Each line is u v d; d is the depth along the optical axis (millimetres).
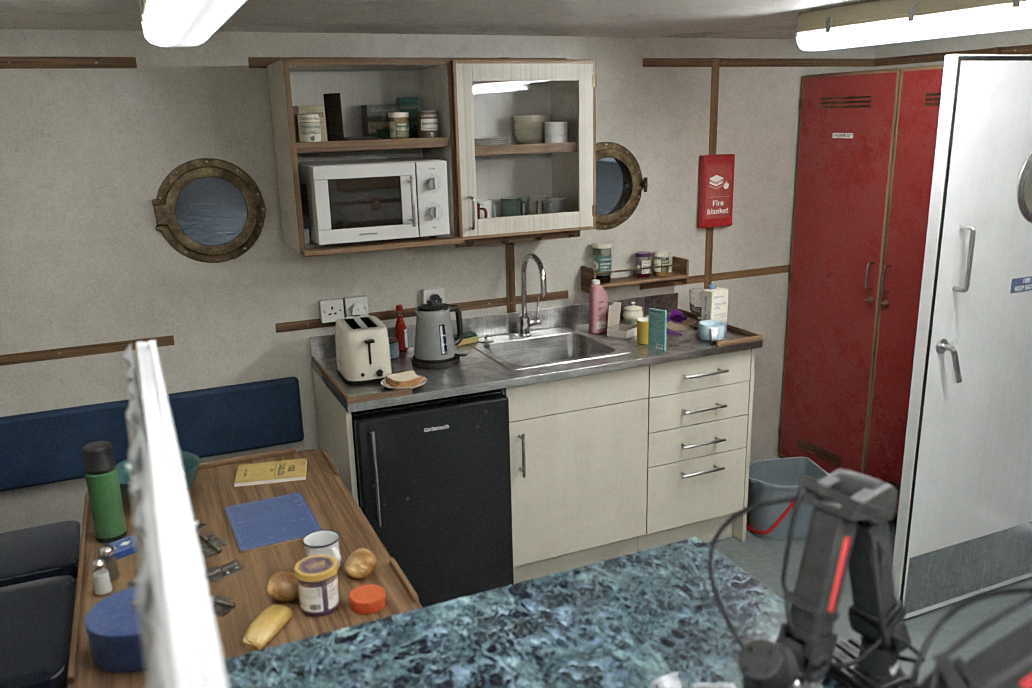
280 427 3277
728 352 3373
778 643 1243
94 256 2929
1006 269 2878
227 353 3186
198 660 572
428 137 3013
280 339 3253
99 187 2886
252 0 2201
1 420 2887
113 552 2066
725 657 1553
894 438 3693
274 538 2250
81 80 2792
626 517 3412
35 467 2960
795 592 1272
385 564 2116
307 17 2590
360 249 2880
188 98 2931
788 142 3995
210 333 3144
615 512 3383
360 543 2224
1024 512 3239
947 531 3079
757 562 3536
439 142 2990
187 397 3112
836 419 3996
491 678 1512
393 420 2864
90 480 2210
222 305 3138
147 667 631
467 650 1593
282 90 2782
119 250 2956
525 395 3093
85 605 1969
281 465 2712
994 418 3037
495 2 2362
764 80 3861
